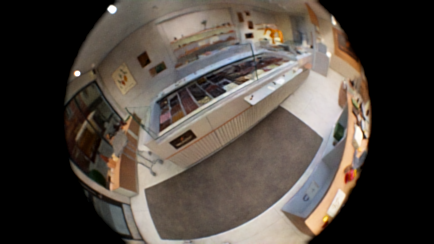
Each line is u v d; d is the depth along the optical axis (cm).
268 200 76.0
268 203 73.1
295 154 101.5
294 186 73.5
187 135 96.1
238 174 113.2
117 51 135.9
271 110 166.5
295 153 102.4
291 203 53.8
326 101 127.0
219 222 70.6
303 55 128.4
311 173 71.6
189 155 116.3
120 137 97.1
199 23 236.7
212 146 127.8
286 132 129.3
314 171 64.1
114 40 87.6
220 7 202.1
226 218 73.5
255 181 99.6
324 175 50.8
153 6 73.8
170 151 97.1
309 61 153.7
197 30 252.9
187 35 230.0
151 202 98.2
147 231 45.2
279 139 126.7
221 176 117.5
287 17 232.6
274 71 108.4
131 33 130.8
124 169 116.1
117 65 163.6
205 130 104.8
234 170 118.7
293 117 141.4
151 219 71.0
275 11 244.2
